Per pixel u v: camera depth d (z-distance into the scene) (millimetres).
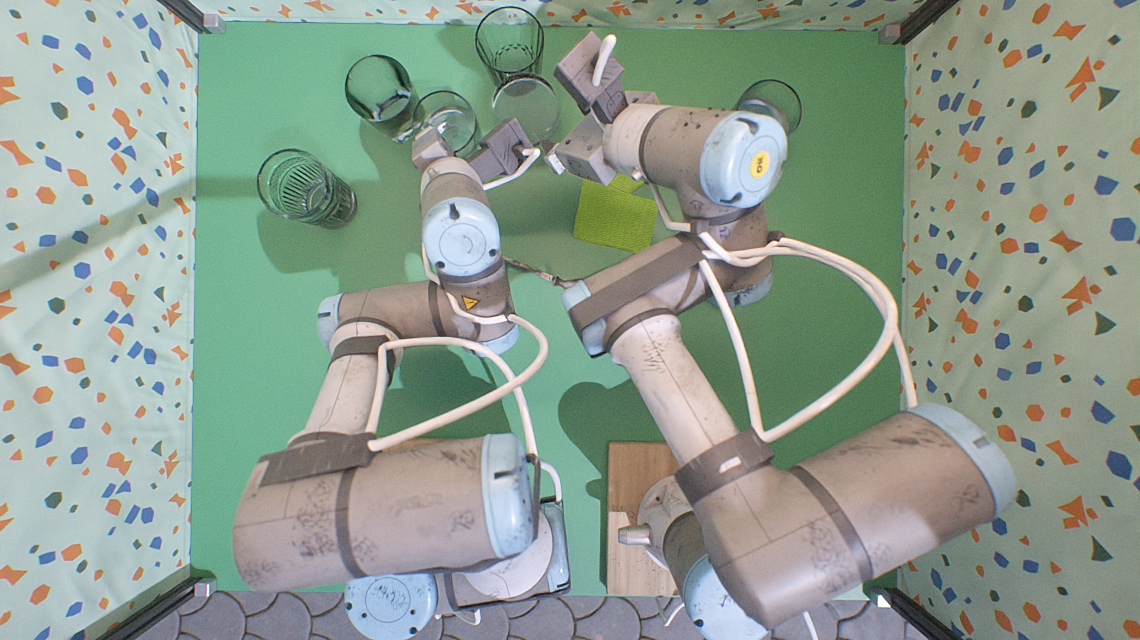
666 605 1521
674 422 344
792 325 691
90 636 546
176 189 656
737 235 378
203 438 691
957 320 592
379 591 468
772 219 691
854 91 691
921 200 655
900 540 276
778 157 339
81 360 531
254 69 691
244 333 691
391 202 691
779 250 387
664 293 390
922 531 277
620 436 691
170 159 646
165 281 641
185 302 675
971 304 572
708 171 335
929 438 291
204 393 691
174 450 660
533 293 691
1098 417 434
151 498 624
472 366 691
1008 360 523
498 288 449
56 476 507
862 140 691
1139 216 405
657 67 691
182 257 668
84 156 531
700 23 680
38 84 484
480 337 466
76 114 522
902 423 307
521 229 691
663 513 619
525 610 1515
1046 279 483
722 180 328
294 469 303
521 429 691
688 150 347
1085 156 448
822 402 306
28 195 476
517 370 691
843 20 668
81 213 529
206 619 1515
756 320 691
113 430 570
